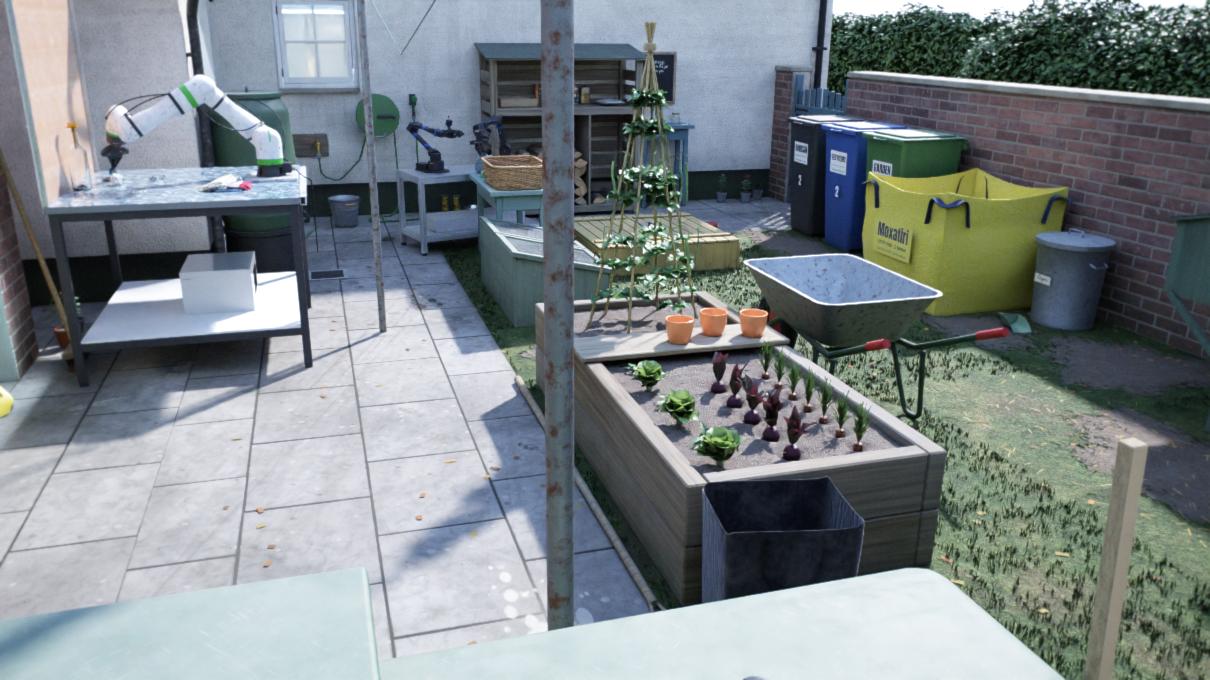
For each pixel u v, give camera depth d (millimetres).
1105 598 786
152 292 5363
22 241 5762
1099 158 5740
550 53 1141
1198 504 3561
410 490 3607
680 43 9224
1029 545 3266
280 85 8347
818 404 3469
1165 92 6144
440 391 4585
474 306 5978
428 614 2848
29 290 5857
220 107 5073
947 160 6758
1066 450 4012
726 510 2746
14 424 4160
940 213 5713
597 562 3136
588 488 3570
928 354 5130
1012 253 5851
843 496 2942
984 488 3671
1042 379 4830
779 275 4727
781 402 3473
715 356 3622
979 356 5135
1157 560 3182
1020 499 3587
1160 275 5394
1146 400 4568
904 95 7570
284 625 692
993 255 5810
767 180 9955
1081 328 5608
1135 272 5556
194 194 4655
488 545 3230
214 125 6044
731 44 9380
